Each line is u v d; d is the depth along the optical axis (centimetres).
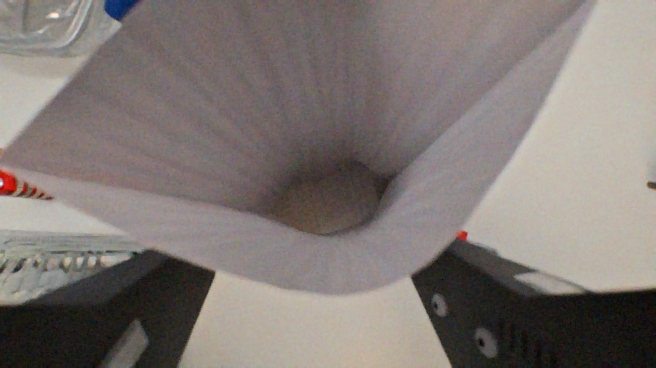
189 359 24.6
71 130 5.4
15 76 30.5
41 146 5.2
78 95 5.1
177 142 8.2
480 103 7.8
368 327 23.7
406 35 7.4
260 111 10.9
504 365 6.2
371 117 13.5
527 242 23.6
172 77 6.6
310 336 24.0
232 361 24.3
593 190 23.7
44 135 5.1
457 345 7.7
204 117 8.5
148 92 6.3
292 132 15.1
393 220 11.2
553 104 25.1
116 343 5.8
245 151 12.2
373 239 10.9
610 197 23.5
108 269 6.8
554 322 5.0
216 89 8.1
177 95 7.1
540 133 24.8
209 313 25.1
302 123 14.6
